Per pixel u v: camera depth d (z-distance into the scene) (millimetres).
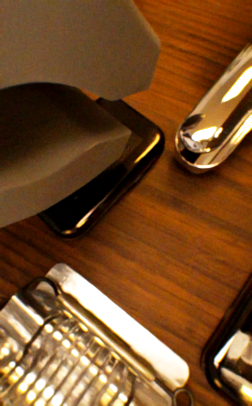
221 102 136
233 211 171
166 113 196
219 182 178
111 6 58
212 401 142
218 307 155
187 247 167
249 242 165
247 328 137
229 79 138
